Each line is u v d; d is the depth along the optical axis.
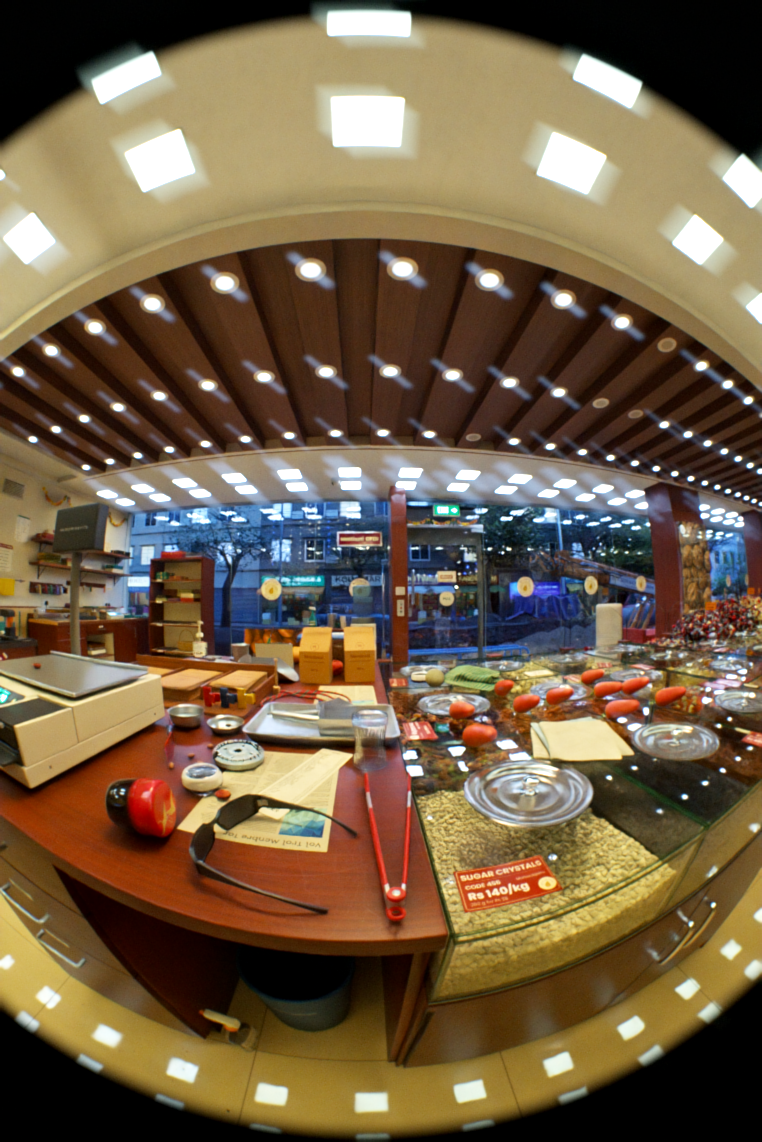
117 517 4.208
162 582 4.283
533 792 0.349
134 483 3.344
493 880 0.200
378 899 0.194
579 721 0.532
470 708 0.618
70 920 0.141
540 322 1.173
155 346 1.363
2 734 0.214
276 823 0.309
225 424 2.262
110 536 4.062
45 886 0.147
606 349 1.220
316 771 0.452
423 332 1.491
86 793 0.267
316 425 2.587
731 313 0.546
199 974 0.270
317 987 0.397
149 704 0.542
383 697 0.880
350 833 0.300
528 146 0.292
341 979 0.405
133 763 0.387
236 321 1.232
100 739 0.380
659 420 1.726
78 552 0.599
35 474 2.422
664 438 1.996
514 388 1.800
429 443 2.721
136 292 0.860
